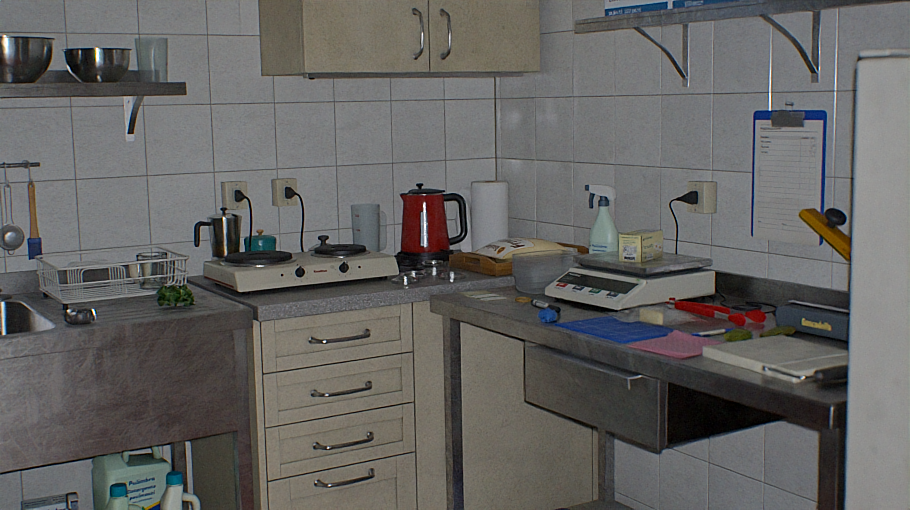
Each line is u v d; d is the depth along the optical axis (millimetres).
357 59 3187
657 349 2290
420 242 3478
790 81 2720
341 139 3539
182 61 3250
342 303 2914
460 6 3343
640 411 2318
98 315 2742
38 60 2844
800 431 2790
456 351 3025
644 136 3189
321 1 3111
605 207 3185
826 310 2403
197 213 3321
